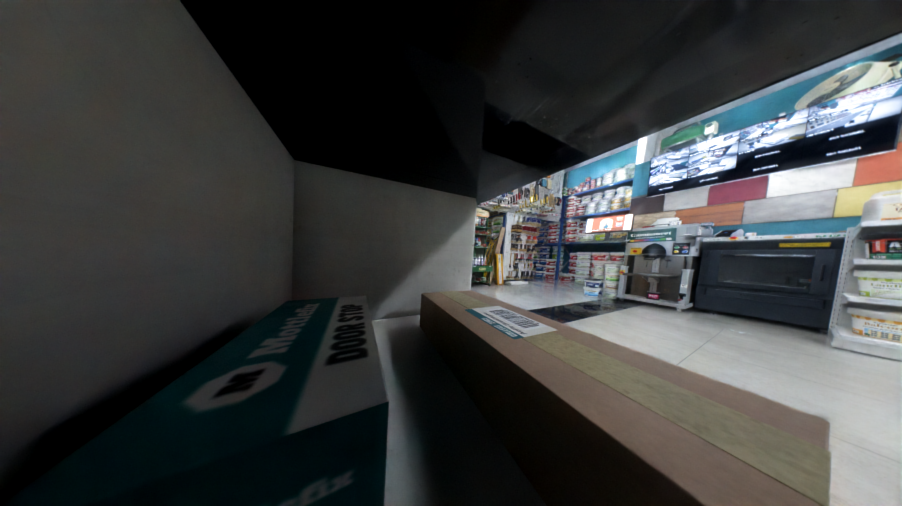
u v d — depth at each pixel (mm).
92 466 54
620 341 1205
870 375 918
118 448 58
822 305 1484
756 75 153
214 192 151
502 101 187
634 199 2994
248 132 192
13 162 64
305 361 108
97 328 86
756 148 2039
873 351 1128
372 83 172
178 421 68
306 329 151
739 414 97
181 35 120
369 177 378
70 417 79
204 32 136
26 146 66
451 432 154
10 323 65
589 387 114
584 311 1878
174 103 117
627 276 2464
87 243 82
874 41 127
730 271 2169
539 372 128
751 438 84
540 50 140
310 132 247
